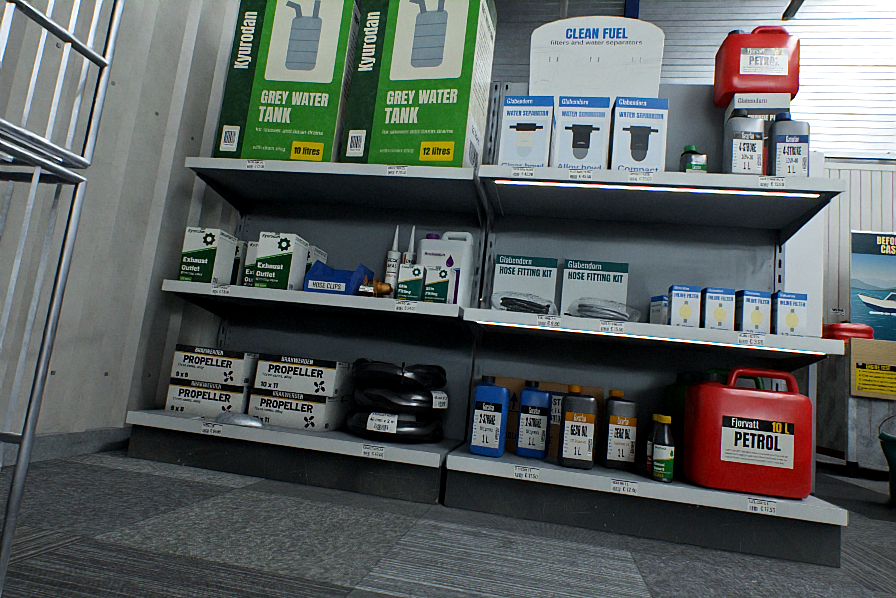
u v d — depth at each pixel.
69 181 0.395
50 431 1.619
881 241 5.481
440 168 1.723
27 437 0.368
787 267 2.626
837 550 1.366
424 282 1.768
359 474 1.599
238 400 1.799
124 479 1.456
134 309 1.894
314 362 1.778
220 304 2.134
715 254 1.900
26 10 0.344
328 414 1.776
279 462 1.645
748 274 1.871
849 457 3.446
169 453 1.709
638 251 1.946
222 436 1.654
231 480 1.576
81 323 1.689
